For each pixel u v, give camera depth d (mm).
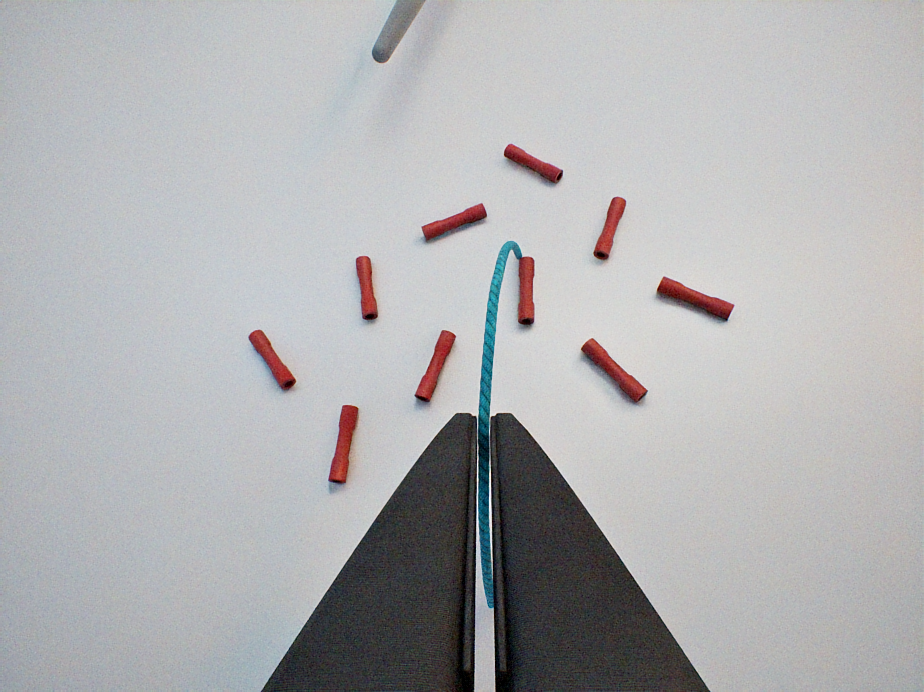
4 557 215
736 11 289
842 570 183
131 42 333
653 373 217
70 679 195
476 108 282
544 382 220
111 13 346
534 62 290
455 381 224
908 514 187
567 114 274
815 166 246
